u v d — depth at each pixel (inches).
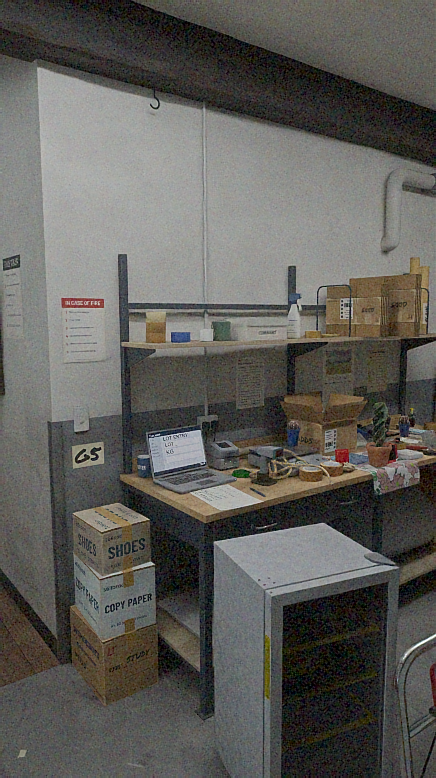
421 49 115.46
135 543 98.73
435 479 154.32
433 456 124.84
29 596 123.32
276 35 109.49
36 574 117.97
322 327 142.08
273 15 102.21
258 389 131.46
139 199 108.90
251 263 126.66
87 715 94.85
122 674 98.42
